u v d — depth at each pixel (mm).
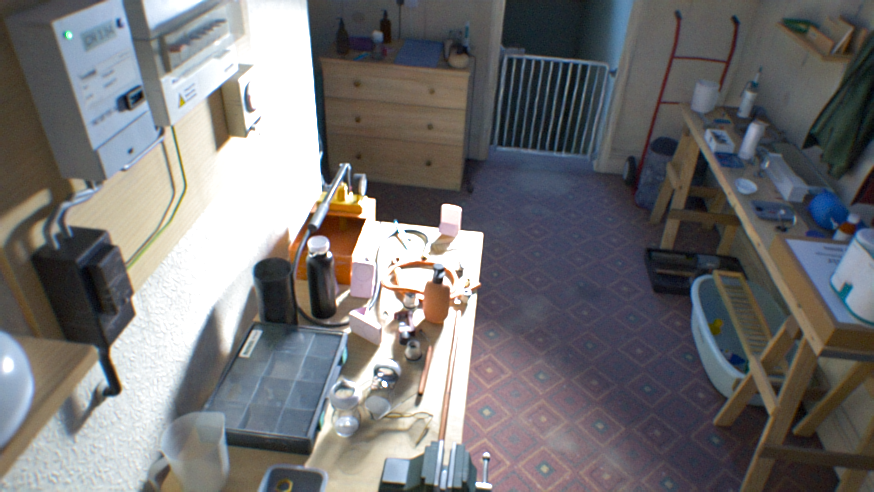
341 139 3762
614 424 2445
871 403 2195
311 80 2030
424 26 3821
